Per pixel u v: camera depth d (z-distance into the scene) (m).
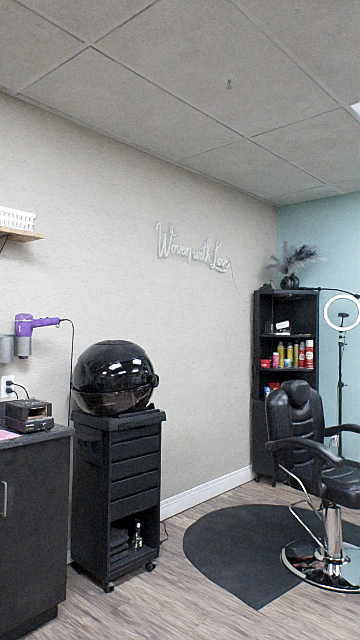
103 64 2.087
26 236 2.267
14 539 1.947
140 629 2.100
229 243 3.869
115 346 2.439
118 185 2.939
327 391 4.092
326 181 3.682
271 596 2.354
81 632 2.078
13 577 1.946
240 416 3.995
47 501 2.063
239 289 3.983
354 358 3.937
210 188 3.669
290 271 4.028
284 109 2.484
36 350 2.497
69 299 2.657
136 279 3.057
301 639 2.057
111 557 2.464
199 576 2.535
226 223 3.835
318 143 2.932
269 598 2.338
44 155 2.537
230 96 2.351
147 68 2.111
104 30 1.862
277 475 2.716
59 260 2.607
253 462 4.054
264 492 3.813
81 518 2.510
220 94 2.332
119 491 2.396
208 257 3.615
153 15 1.761
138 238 3.071
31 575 2.008
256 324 4.031
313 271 4.206
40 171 2.518
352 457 3.935
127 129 2.757
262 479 4.133
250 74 2.149
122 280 2.964
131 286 3.023
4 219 2.340
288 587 2.440
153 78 2.193
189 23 1.802
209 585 2.451
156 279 3.202
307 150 3.047
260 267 4.244
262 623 2.156
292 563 2.641
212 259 3.690
